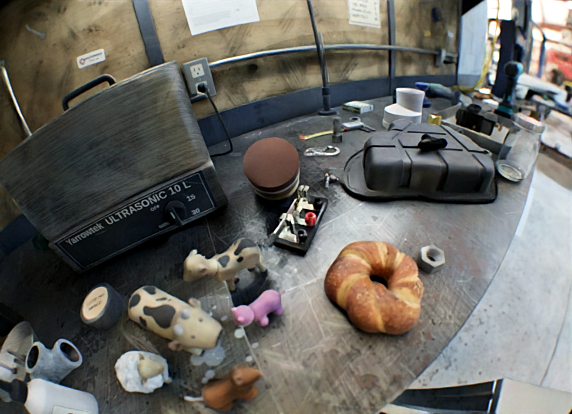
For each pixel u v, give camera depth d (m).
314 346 0.165
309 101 0.711
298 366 0.152
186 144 0.255
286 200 0.348
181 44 0.431
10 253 0.359
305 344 0.168
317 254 0.252
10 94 0.203
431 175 0.279
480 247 0.199
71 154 0.176
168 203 0.280
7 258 0.338
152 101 0.204
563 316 0.412
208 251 0.283
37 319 0.180
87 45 0.299
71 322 0.188
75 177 0.191
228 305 0.213
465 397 0.130
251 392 0.122
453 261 0.198
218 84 0.546
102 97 0.169
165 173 0.260
